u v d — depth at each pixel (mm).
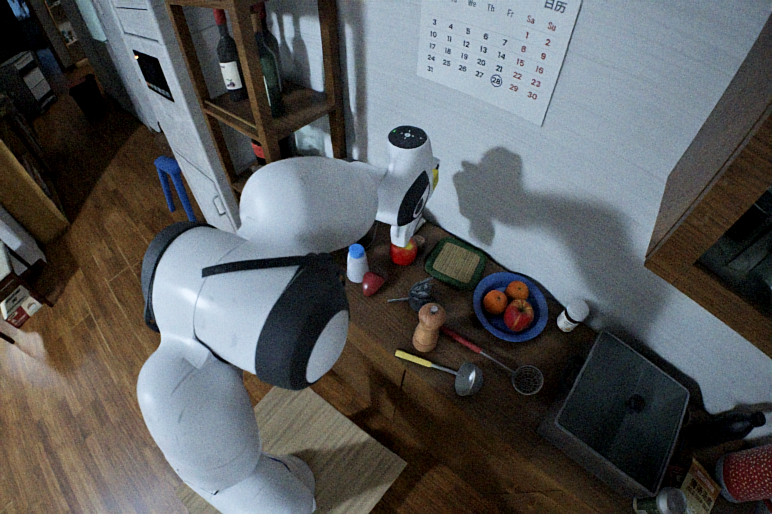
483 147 771
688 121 417
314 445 789
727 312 312
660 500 505
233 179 1277
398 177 579
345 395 1609
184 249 284
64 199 2573
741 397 587
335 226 332
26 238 2002
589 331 840
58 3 3952
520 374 787
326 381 1651
